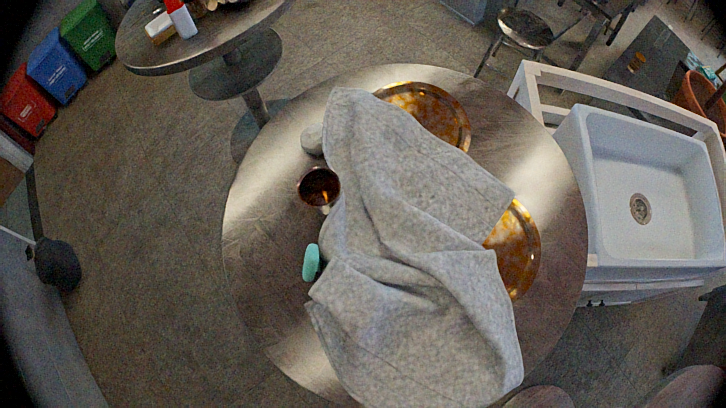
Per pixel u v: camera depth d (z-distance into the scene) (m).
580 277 0.578
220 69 1.232
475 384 0.521
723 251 0.692
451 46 2.035
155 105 1.961
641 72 1.453
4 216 1.735
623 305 1.482
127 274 1.592
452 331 0.543
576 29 2.142
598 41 2.110
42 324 1.199
